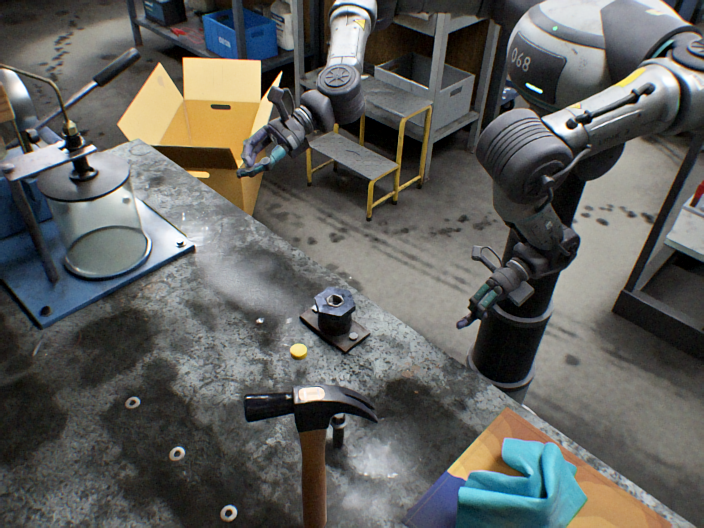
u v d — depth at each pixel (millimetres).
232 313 1006
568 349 2148
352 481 782
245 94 2814
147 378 898
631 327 2240
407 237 2612
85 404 860
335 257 2495
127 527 728
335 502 760
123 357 927
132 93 3589
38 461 791
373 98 2615
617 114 653
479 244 2590
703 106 660
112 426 834
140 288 1045
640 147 3278
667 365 2105
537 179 645
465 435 840
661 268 2363
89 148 945
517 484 717
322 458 629
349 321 961
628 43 725
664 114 663
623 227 2715
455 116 2939
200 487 770
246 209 2544
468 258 2516
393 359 941
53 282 1033
